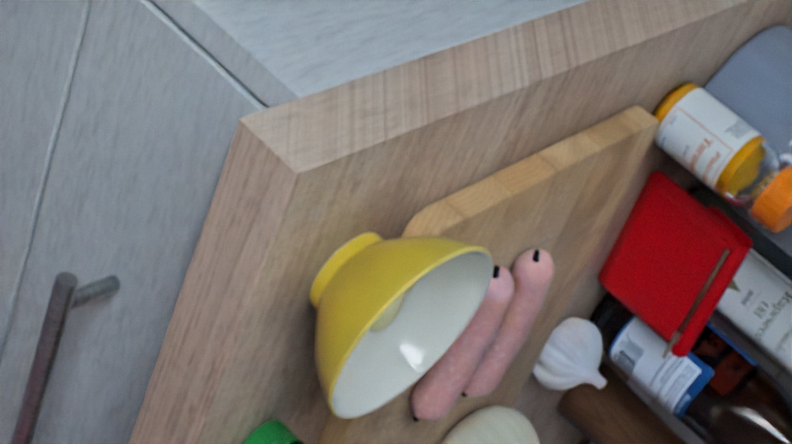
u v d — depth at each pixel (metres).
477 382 0.948
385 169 0.749
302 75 0.744
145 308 0.863
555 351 1.104
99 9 0.813
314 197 0.714
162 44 0.787
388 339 0.815
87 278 0.892
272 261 0.727
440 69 0.787
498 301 0.863
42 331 0.857
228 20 0.758
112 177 0.848
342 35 0.781
